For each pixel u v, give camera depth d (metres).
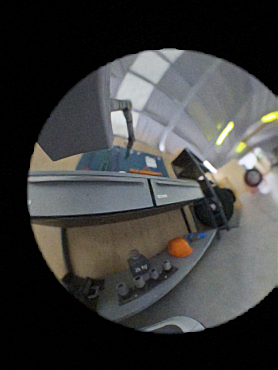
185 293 0.202
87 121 0.073
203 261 0.475
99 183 0.252
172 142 2.563
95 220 0.245
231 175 3.878
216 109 1.746
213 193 1.031
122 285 0.158
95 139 0.129
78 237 0.279
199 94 1.138
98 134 0.122
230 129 2.957
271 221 0.326
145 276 0.296
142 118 1.439
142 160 1.228
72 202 0.141
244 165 3.183
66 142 0.068
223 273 0.249
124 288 0.139
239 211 1.235
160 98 1.111
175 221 1.061
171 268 0.331
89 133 0.102
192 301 0.134
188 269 0.304
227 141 3.853
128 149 0.556
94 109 0.061
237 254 0.338
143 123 1.569
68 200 0.130
